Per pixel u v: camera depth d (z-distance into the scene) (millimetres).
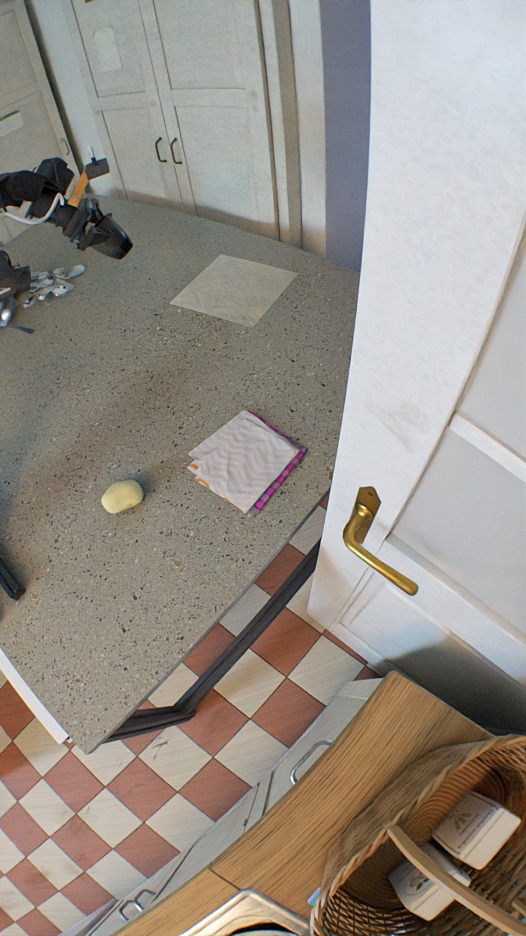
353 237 1502
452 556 522
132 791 1230
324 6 601
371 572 741
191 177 1367
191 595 736
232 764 1268
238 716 1357
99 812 1184
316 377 936
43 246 1433
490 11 79
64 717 639
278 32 689
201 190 1395
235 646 1277
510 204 165
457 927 275
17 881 982
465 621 585
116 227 727
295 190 1214
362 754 554
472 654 667
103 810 1189
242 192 1287
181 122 1144
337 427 868
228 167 1221
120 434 918
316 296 1071
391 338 320
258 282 1121
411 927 323
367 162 1242
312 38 702
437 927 298
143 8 727
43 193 609
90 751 609
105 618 727
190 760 1286
